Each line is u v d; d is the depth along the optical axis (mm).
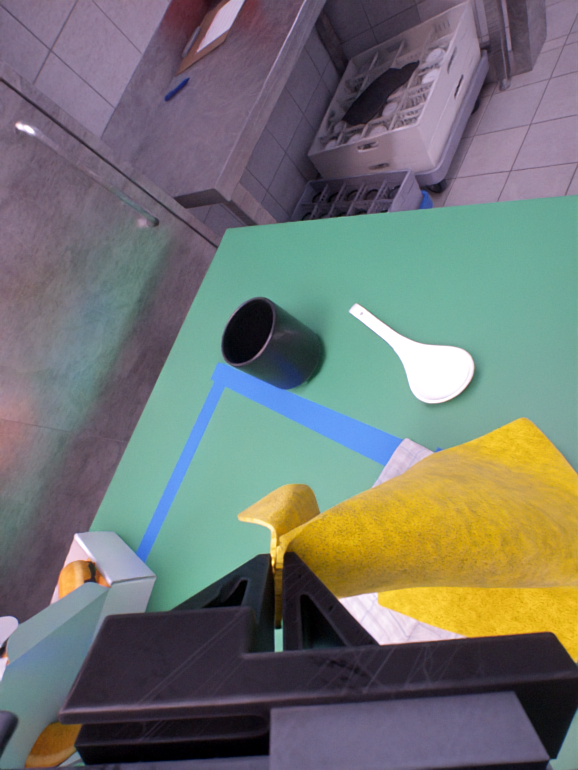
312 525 123
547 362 255
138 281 674
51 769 53
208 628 65
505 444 250
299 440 378
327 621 89
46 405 625
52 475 687
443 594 239
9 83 475
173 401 567
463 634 227
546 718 56
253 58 706
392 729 50
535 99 1241
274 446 398
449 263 331
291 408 399
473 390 281
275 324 321
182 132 851
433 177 1222
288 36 634
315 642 101
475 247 320
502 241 305
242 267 565
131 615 68
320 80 1521
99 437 709
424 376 306
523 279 284
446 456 259
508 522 163
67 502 723
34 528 692
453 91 1163
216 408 489
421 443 294
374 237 403
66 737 345
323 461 350
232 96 711
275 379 361
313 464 356
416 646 59
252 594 85
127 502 558
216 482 440
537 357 260
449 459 247
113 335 671
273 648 97
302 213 1471
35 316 576
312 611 97
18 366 579
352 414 346
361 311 361
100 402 690
